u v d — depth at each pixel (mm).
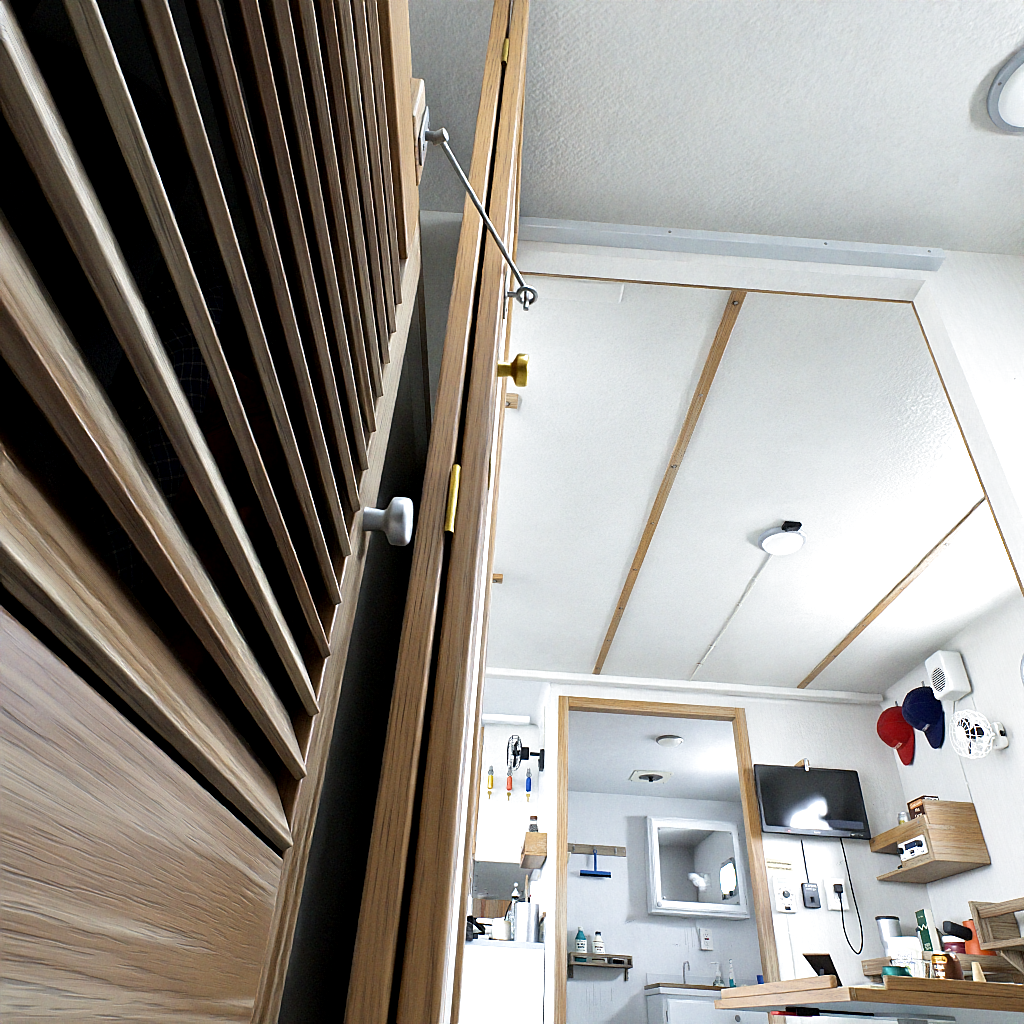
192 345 377
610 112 1305
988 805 2799
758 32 1192
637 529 2469
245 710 515
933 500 2260
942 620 2884
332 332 387
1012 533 1146
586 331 1780
